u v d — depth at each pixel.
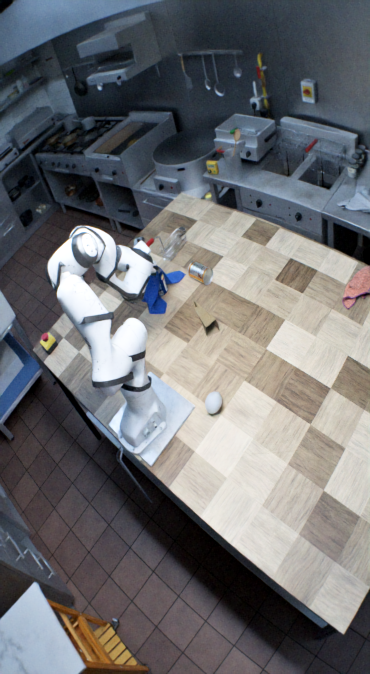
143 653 1.840
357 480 1.226
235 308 1.766
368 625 1.609
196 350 1.698
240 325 1.708
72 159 3.445
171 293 1.924
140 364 1.342
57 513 2.425
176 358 1.704
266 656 1.688
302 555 1.155
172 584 2.022
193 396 1.582
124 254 1.480
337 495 1.222
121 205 3.832
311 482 1.274
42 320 3.503
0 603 1.507
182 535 2.162
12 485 2.629
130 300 1.521
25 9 1.892
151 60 2.692
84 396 1.730
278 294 1.746
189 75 2.734
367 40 1.584
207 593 1.951
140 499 2.344
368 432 1.301
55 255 1.171
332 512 1.198
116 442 2.321
